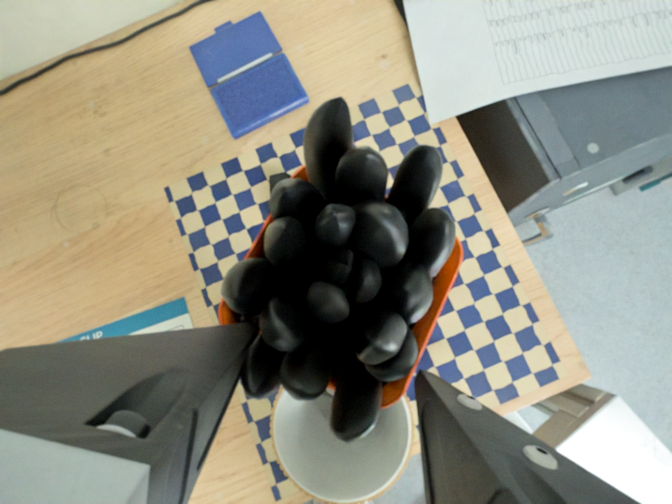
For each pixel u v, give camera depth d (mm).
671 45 362
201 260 392
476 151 472
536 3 379
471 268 372
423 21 397
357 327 122
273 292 93
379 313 88
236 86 409
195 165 411
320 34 427
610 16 371
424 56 397
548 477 63
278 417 259
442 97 392
